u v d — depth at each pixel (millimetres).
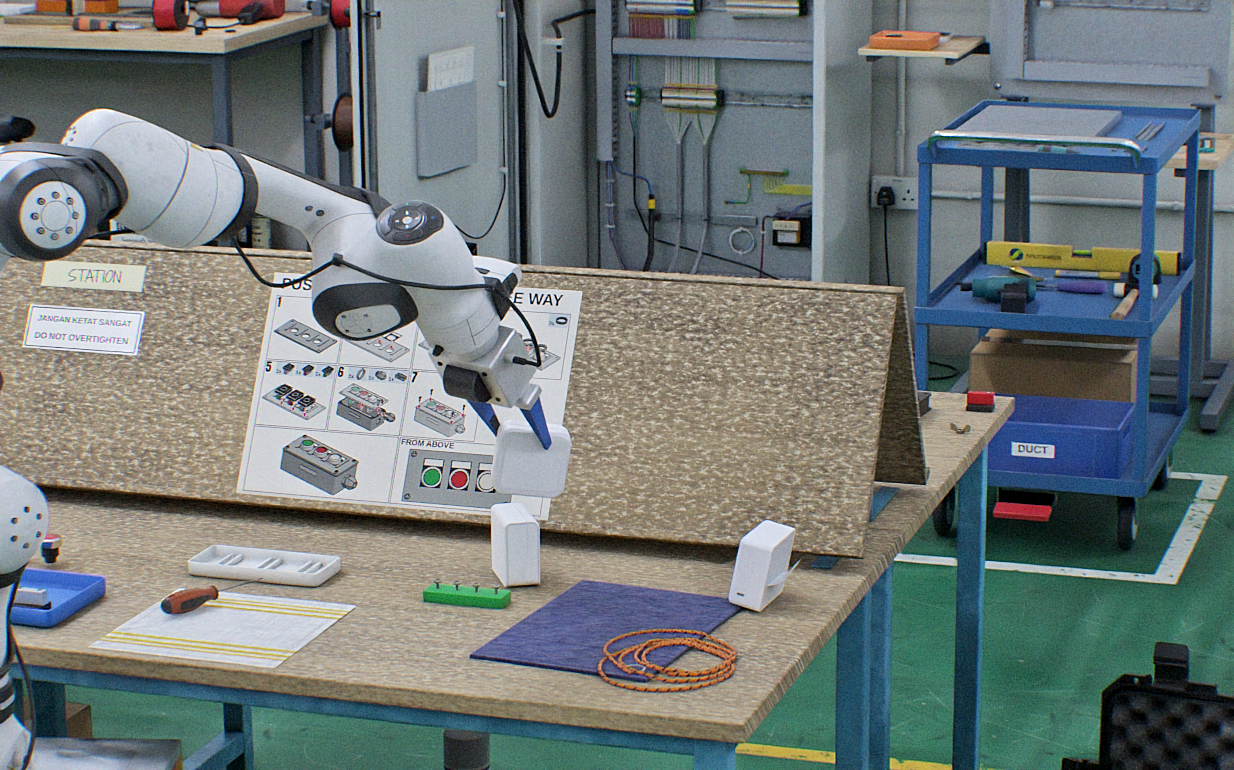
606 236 8274
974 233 8028
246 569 3512
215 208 3075
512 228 7777
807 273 8117
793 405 3612
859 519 3551
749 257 8158
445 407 3738
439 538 3687
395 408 3756
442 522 3709
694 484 3620
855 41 7798
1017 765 5097
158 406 3851
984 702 5408
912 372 3737
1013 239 7641
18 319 3944
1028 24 7478
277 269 3856
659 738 3114
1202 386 7574
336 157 8562
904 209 8074
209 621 3365
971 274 6701
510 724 3165
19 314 3946
